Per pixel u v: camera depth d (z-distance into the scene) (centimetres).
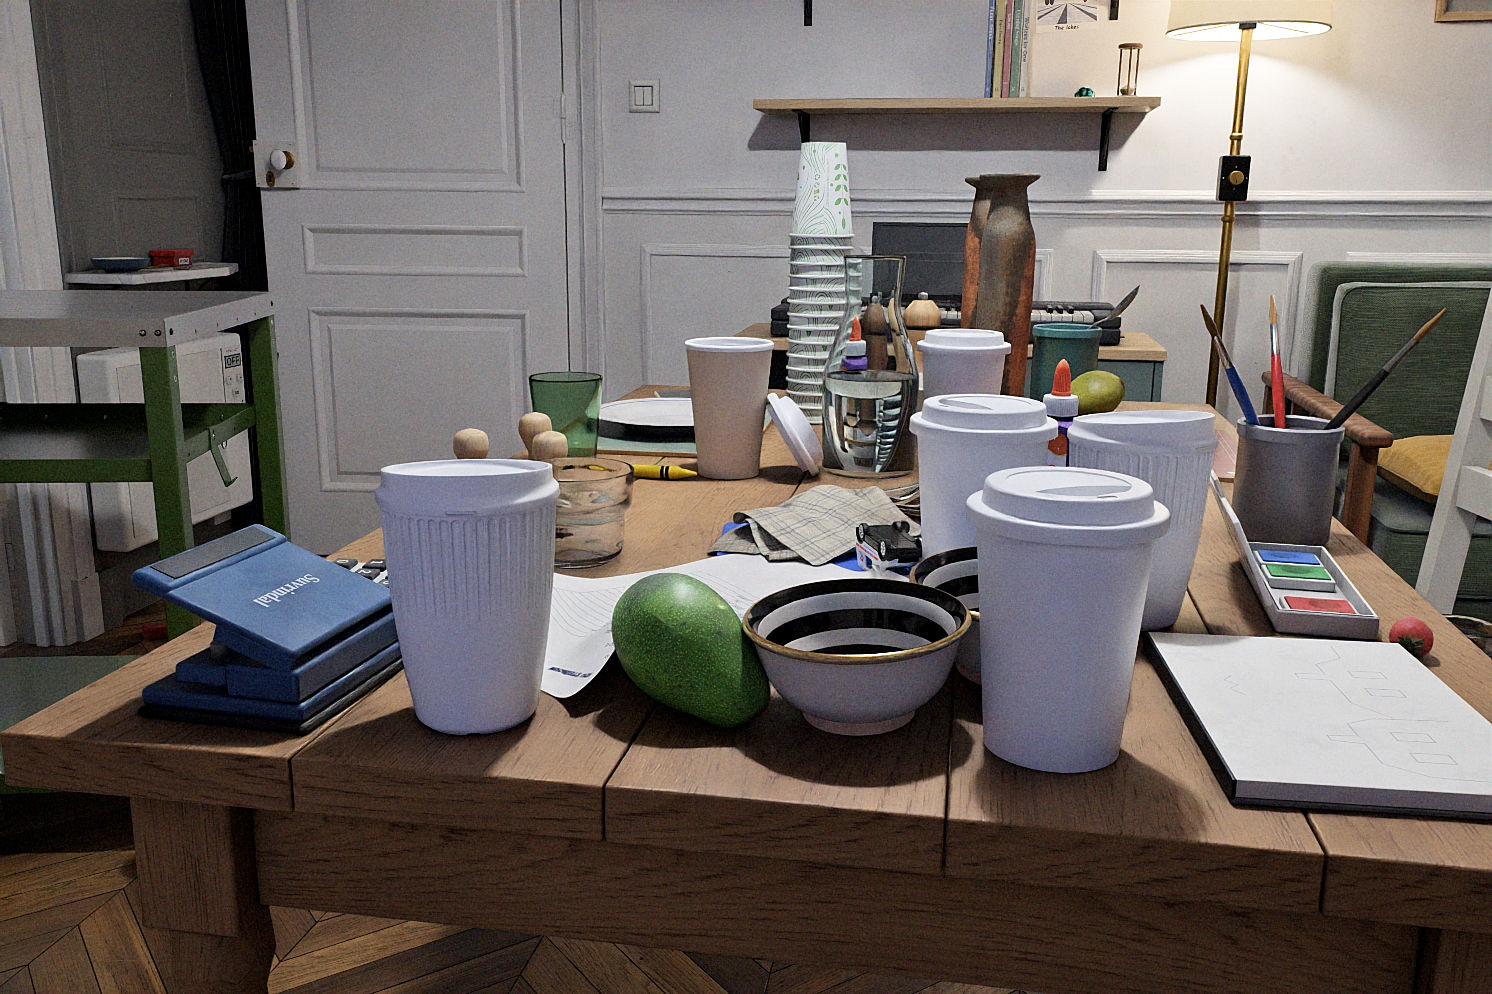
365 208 347.9
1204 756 64.5
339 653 69.1
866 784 61.0
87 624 300.9
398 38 337.8
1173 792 60.5
